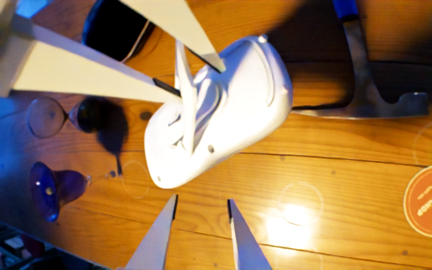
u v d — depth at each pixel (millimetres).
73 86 102
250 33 344
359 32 272
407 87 281
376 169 325
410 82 278
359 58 283
